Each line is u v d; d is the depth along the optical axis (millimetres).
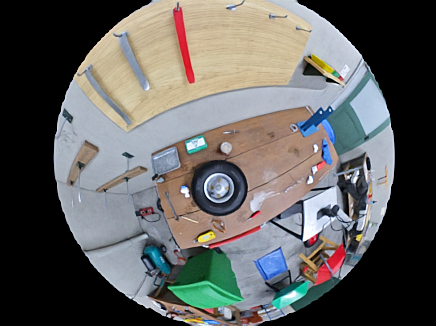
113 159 393
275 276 813
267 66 276
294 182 520
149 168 731
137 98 217
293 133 624
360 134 693
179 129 491
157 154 532
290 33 117
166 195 485
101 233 309
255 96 461
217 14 73
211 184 452
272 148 579
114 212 704
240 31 135
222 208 387
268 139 596
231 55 214
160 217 1164
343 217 277
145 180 939
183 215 463
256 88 408
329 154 579
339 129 1227
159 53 134
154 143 493
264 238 1106
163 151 537
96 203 457
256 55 225
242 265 960
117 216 724
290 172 538
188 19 72
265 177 529
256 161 555
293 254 959
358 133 745
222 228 449
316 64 200
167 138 511
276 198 495
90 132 164
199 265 654
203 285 342
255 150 573
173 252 982
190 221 455
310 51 183
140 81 163
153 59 141
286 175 533
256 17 82
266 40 165
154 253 761
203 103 399
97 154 272
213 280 415
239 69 273
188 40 134
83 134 132
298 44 157
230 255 1027
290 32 113
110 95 138
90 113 118
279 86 423
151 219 1140
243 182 422
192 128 530
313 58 196
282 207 479
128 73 129
